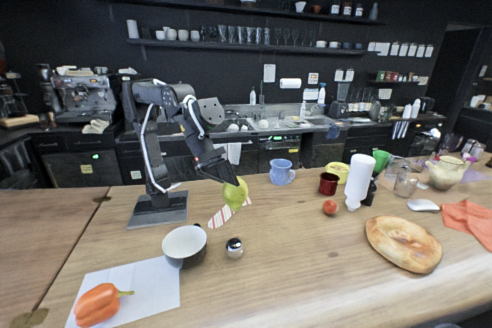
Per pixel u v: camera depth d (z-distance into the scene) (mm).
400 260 635
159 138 1913
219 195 953
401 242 715
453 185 997
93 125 1782
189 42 2020
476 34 3316
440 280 611
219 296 550
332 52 2439
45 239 699
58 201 879
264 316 511
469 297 569
